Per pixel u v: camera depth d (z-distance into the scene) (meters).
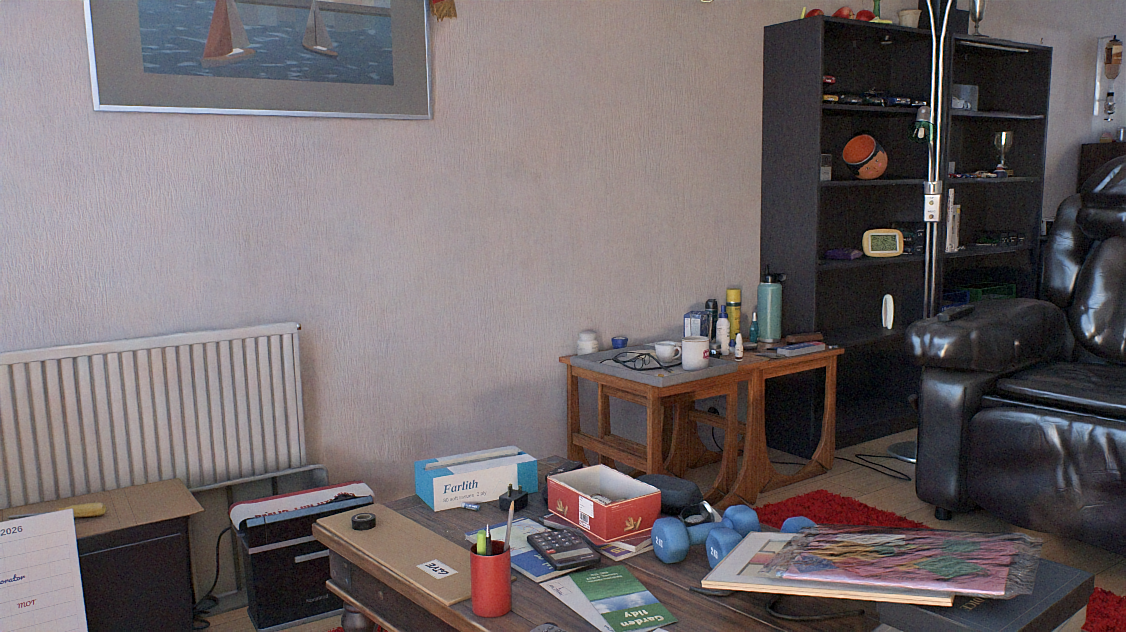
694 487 1.735
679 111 3.213
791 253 3.400
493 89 2.773
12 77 2.057
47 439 2.106
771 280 3.321
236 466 2.367
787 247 3.414
